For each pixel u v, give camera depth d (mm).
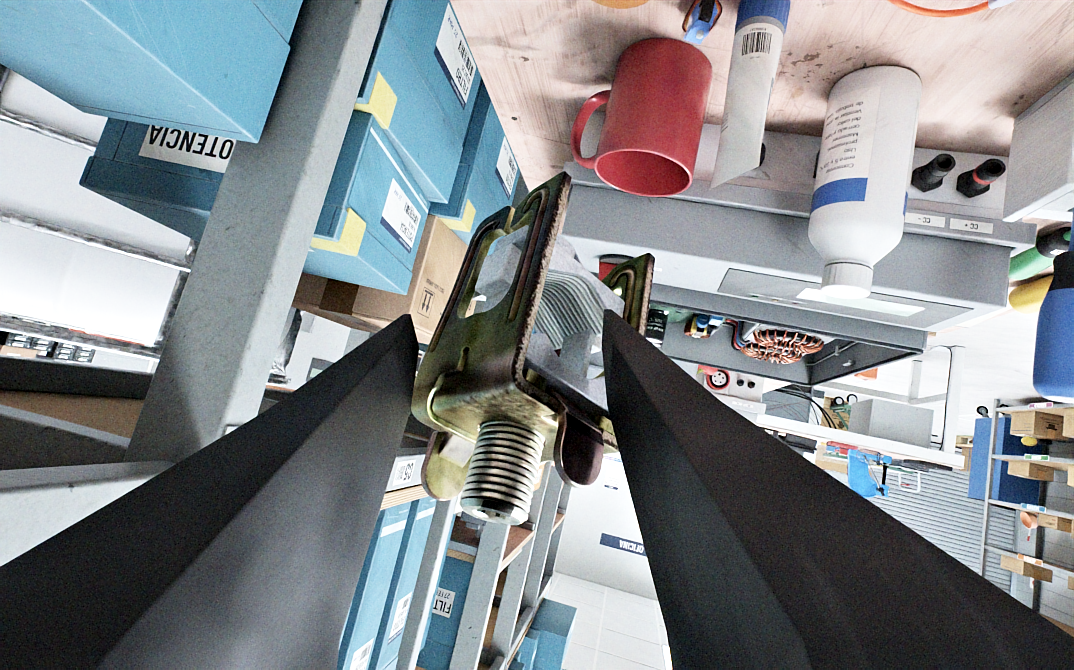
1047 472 4629
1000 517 9202
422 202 596
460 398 108
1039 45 359
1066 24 341
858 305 517
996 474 5124
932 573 50
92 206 1278
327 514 80
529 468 109
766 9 355
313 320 3126
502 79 529
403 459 614
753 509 58
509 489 105
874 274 469
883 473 3986
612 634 5308
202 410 334
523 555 1786
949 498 9361
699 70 427
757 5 357
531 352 106
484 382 103
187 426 334
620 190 521
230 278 350
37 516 238
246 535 61
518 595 1763
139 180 439
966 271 458
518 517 105
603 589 6743
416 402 117
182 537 56
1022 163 404
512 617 1753
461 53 575
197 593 54
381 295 657
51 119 1253
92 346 1238
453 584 1349
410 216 570
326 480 78
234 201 361
